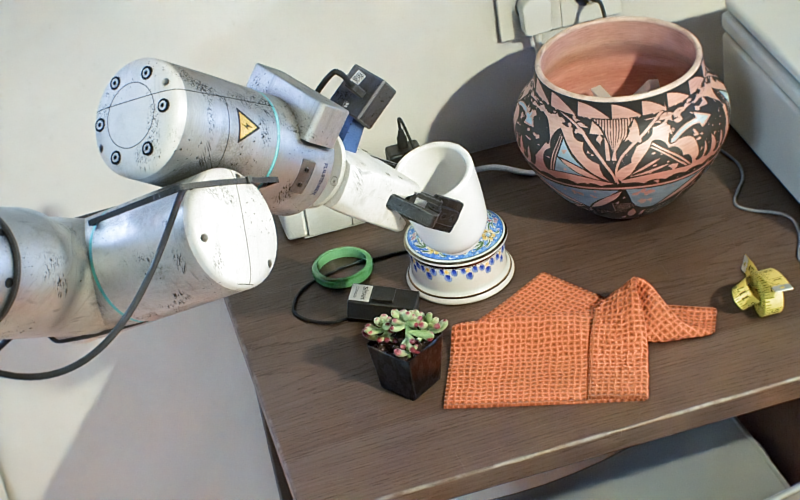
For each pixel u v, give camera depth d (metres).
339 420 1.838
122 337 2.251
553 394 1.825
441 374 1.877
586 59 2.119
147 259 1.428
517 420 1.804
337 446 1.806
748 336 1.866
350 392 1.872
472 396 1.838
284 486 2.356
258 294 2.032
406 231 2.001
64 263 1.411
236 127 1.459
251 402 2.361
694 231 2.027
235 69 2.096
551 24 2.145
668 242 2.016
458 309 1.964
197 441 2.371
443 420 1.818
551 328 1.889
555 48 2.053
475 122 2.226
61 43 2.019
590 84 2.137
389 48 2.137
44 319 1.412
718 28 2.252
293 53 2.106
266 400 1.878
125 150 1.435
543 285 1.975
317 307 1.998
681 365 1.842
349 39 2.116
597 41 2.083
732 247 1.994
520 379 1.850
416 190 1.637
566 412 1.805
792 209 2.039
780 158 2.049
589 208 2.021
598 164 1.940
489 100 2.215
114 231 1.453
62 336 1.522
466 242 1.745
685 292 1.939
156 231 1.421
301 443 1.816
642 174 1.940
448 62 2.170
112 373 2.276
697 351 1.857
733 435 2.150
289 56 2.106
